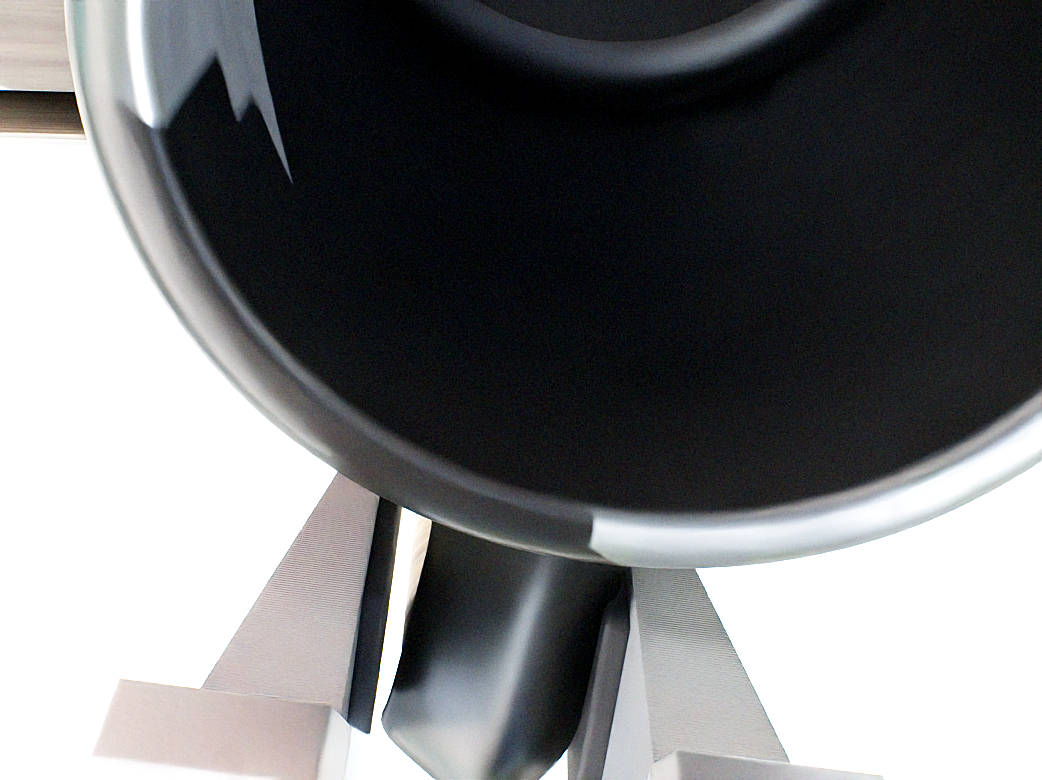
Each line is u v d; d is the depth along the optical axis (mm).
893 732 281
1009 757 283
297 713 125
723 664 149
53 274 249
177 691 126
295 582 151
